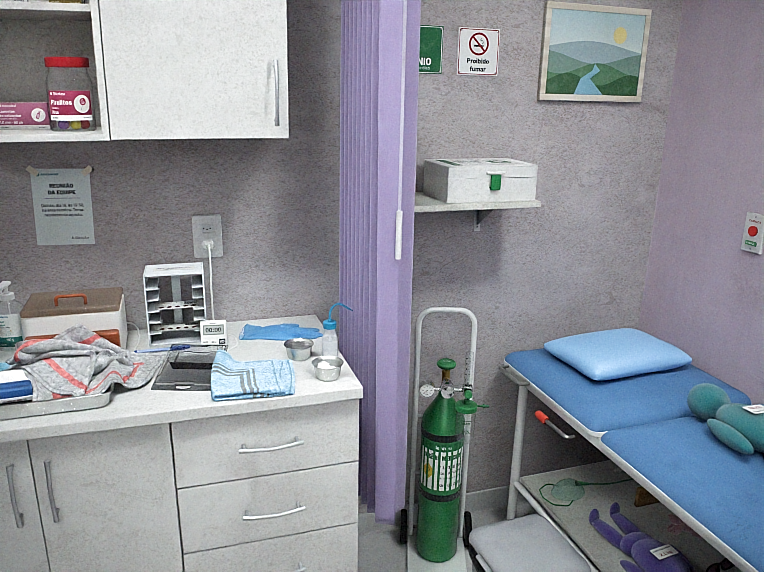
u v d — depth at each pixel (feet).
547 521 6.227
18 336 5.619
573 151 7.187
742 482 4.868
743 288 6.605
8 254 5.698
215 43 4.901
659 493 5.031
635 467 5.308
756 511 4.536
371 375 5.733
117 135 4.871
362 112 5.329
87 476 4.709
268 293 6.557
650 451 5.333
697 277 7.199
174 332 6.124
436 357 7.393
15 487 4.564
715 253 6.927
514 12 6.519
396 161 5.070
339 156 6.384
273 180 6.250
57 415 4.582
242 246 6.338
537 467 8.349
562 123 7.046
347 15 5.570
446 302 7.229
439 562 7.155
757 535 4.320
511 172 6.215
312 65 6.056
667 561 5.772
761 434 5.119
